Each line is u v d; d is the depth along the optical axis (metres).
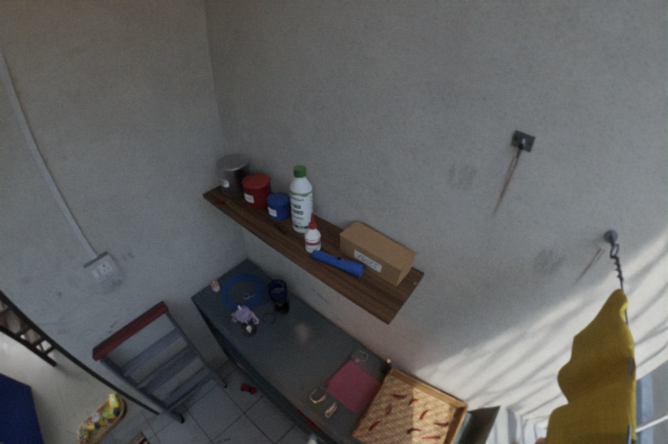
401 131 0.573
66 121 0.613
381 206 0.722
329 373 1.030
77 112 0.629
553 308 0.487
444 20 0.388
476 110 0.440
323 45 0.584
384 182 0.677
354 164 0.714
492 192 0.493
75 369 1.605
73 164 0.683
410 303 0.827
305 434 1.454
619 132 0.274
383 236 0.744
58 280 0.754
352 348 1.120
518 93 0.371
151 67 0.753
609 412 0.155
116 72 0.671
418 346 0.905
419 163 0.583
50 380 1.473
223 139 1.123
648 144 0.243
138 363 1.107
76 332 0.866
